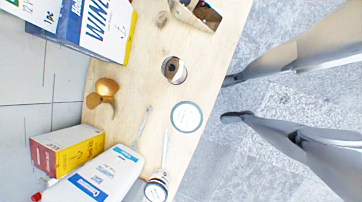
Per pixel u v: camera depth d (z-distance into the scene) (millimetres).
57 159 275
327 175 123
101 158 321
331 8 378
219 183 582
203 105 345
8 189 301
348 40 83
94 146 401
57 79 344
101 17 232
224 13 294
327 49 101
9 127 268
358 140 126
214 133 549
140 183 416
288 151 197
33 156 292
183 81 333
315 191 485
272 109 478
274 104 473
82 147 348
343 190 105
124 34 318
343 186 105
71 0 171
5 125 260
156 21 336
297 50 142
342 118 422
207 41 315
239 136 525
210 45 315
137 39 357
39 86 304
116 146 400
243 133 519
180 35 328
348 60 117
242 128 517
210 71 326
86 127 431
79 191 218
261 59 228
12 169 298
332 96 420
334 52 98
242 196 566
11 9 131
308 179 485
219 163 566
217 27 301
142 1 335
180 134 374
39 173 377
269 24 432
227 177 568
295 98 452
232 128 527
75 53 370
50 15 167
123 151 392
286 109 465
